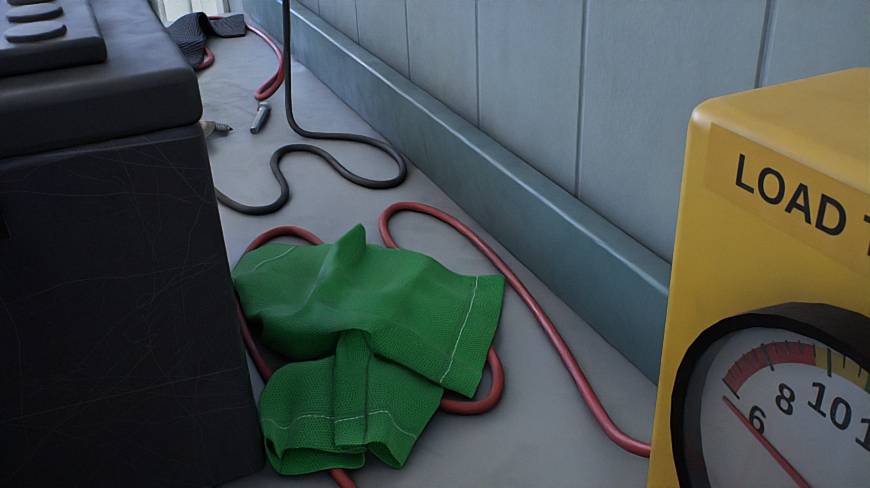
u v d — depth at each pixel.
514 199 0.538
